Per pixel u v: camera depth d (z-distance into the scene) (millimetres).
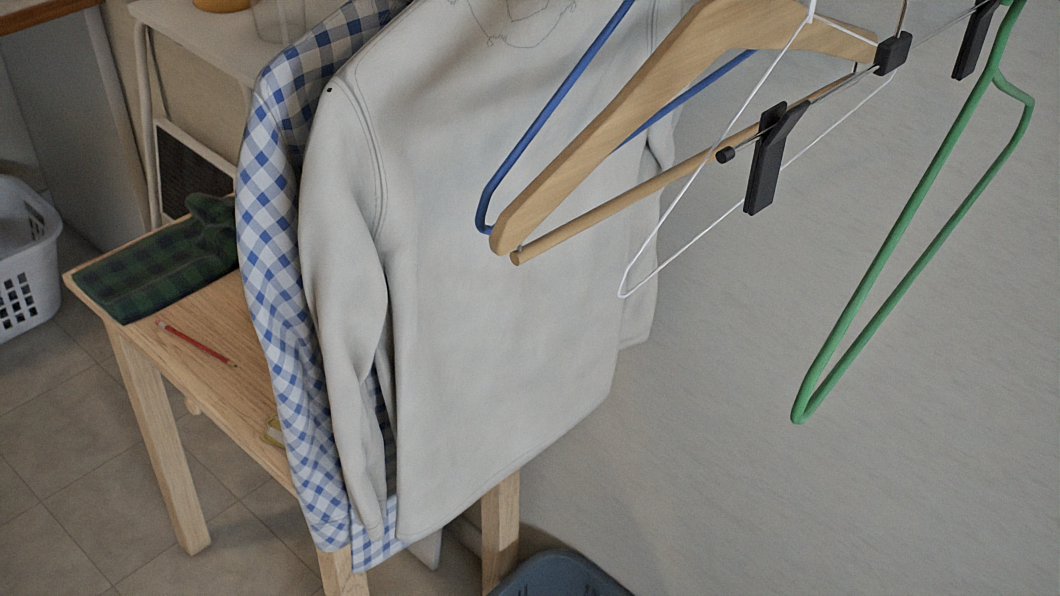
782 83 1080
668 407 1480
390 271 908
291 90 830
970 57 748
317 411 1059
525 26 871
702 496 1524
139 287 1656
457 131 918
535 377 1191
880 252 590
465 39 827
